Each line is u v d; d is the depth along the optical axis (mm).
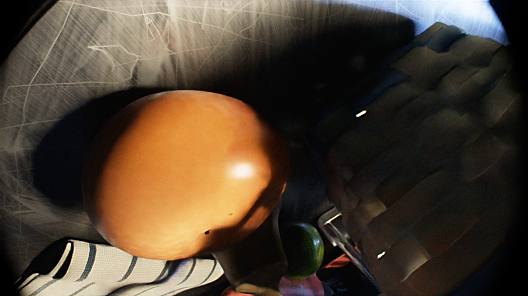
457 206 68
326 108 125
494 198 62
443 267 62
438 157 79
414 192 77
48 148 88
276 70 108
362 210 91
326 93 134
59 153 92
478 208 64
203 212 71
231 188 72
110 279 151
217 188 70
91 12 64
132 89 87
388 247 78
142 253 80
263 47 97
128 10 68
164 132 66
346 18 102
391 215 79
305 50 107
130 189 64
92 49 72
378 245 82
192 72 93
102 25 68
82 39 68
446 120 85
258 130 80
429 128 87
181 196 67
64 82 74
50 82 72
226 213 76
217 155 69
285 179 94
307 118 143
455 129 79
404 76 107
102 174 66
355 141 102
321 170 129
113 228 71
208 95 81
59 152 92
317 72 119
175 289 249
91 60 74
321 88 129
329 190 116
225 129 72
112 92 85
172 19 76
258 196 81
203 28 82
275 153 83
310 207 256
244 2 81
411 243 73
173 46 82
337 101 124
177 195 66
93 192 68
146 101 74
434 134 85
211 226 78
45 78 71
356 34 111
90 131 92
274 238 171
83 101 82
